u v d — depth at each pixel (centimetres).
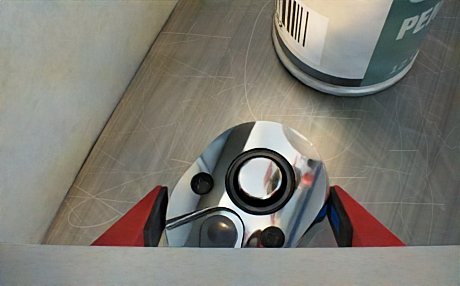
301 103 19.8
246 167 14.4
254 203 14.4
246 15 21.6
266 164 14.4
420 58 20.3
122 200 18.6
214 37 21.3
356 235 12.7
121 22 18.3
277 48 20.4
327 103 19.7
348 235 13.2
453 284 6.6
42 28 14.0
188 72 20.7
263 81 20.3
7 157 14.6
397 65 18.1
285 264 7.3
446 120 19.1
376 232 12.7
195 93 20.3
